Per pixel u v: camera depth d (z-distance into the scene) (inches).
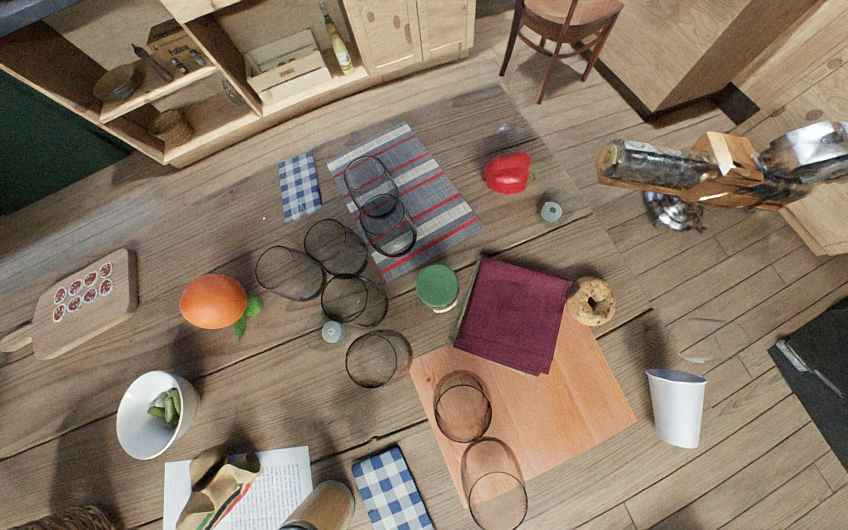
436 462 13.82
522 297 16.07
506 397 14.67
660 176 36.86
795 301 42.07
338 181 19.77
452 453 13.89
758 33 39.46
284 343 16.39
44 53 36.21
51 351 16.17
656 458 36.42
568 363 15.01
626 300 15.93
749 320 41.68
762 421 36.65
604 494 35.47
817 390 37.14
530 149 19.84
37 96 45.01
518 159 16.20
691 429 11.58
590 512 34.85
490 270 16.43
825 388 37.12
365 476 13.47
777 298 42.48
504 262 16.40
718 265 45.15
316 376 15.56
